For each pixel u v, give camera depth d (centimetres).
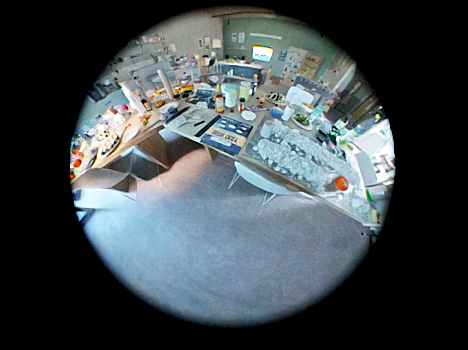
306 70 268.1
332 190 32.1
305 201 99.9
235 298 48.4
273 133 46.0
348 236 71.0
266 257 70.6
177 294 45.3
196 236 79.0
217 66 381.0
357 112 235.3
